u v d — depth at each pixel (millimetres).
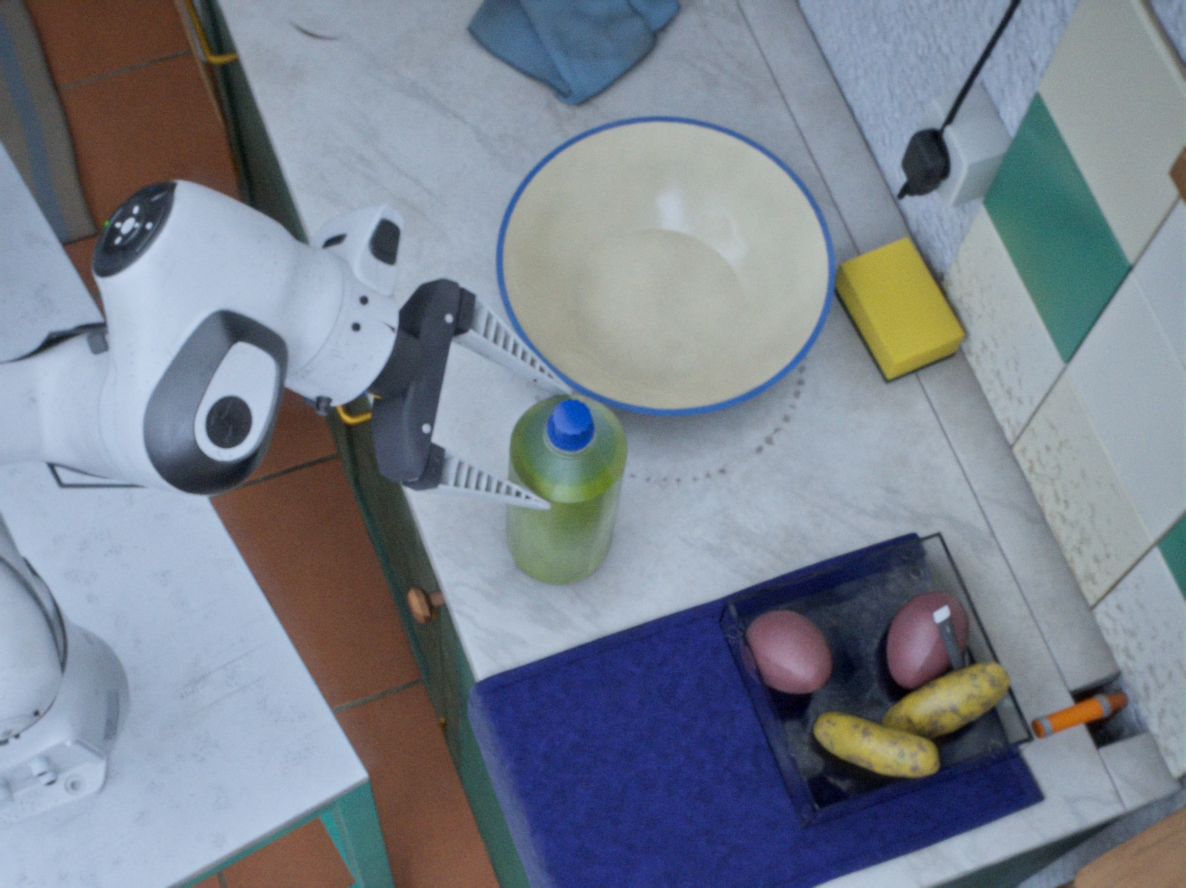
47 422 1161
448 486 1248
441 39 1656
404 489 1538
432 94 1638
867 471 1533
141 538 1613
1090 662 1485
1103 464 1389
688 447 1537
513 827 1489
